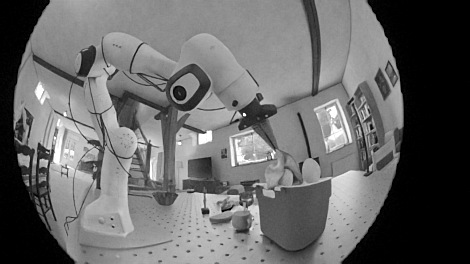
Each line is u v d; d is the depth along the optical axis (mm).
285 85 2366
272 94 2693
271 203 234
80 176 3191
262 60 1807
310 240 98
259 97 299
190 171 4367
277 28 1228
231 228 357
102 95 322
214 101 2935
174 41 1475
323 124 2346
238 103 232
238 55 1746
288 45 1452
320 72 1832
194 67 218
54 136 2601
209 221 454
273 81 2274
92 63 231
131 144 324
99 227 151
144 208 554
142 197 832
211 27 1318
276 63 1833
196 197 1077
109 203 232
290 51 1549
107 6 695
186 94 234
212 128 4553
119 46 222
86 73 235
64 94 1835
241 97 226
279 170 249
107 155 287
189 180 3935
